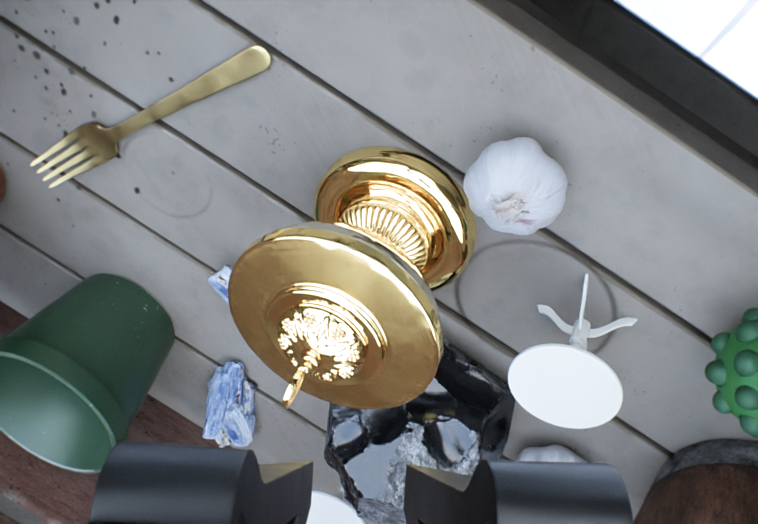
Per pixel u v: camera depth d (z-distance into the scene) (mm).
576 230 471
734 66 349
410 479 190
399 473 513
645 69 960
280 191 530
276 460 718
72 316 593
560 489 124
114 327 600
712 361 456
